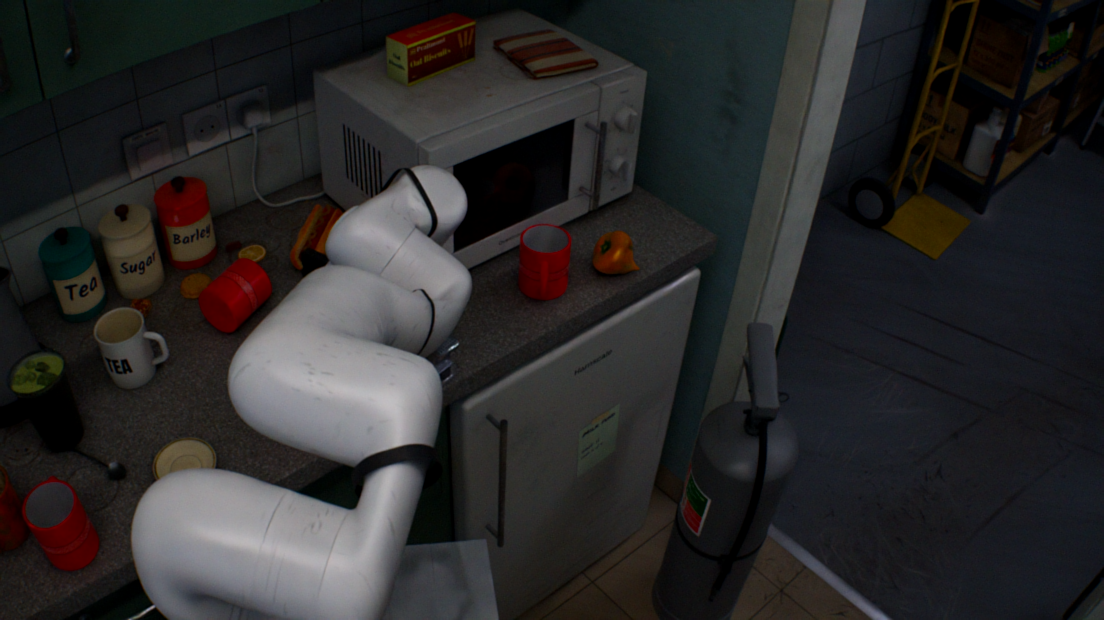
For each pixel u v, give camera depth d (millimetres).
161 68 1321
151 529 498
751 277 1813
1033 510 2270
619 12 1794
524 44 1506
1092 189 3743
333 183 1565
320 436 551
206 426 1192
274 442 1182
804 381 2635
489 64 1481
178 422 1192
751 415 1601
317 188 1648
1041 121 3663
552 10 1881
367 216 788
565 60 1468
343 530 518
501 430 1372
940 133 3285
